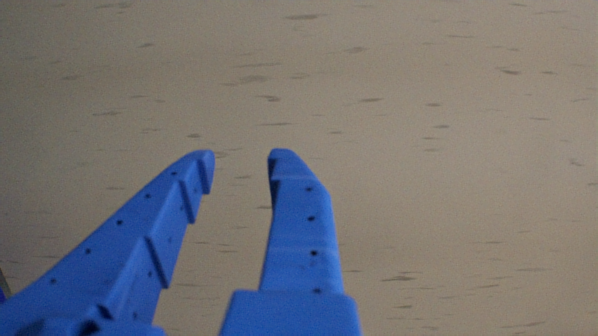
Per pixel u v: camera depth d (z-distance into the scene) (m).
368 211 0.299
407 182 0.287
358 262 0.325
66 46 0.261
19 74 0.272
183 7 0.250
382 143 0.282
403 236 0.307
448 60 0.253
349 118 0.278
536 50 0.243
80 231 0.329
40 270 0.360
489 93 0.263
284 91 0.274
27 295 0.075
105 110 0.289
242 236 0.317
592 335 0.341
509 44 0.243
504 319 0.340
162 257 0.097
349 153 0.285
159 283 0.100
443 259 0.318
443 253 0.315
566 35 0.235
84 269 0.082
